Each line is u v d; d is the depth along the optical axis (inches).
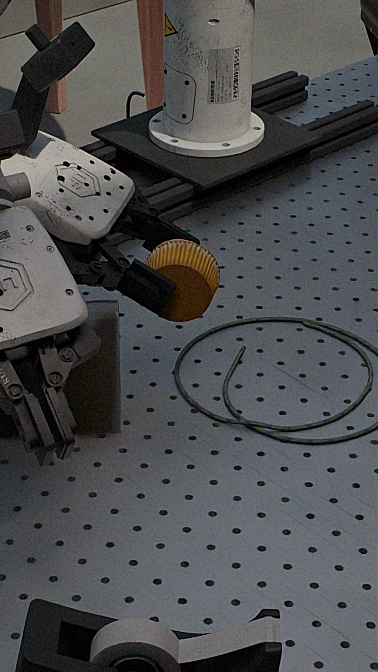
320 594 34.05
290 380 42.28
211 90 52.06
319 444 39.44
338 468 38.47
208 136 53.19
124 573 34.66
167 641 29.67
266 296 46.68
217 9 50.24
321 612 33.50
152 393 41.61
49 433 32.03
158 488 37.64
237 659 29.88
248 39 51.84
